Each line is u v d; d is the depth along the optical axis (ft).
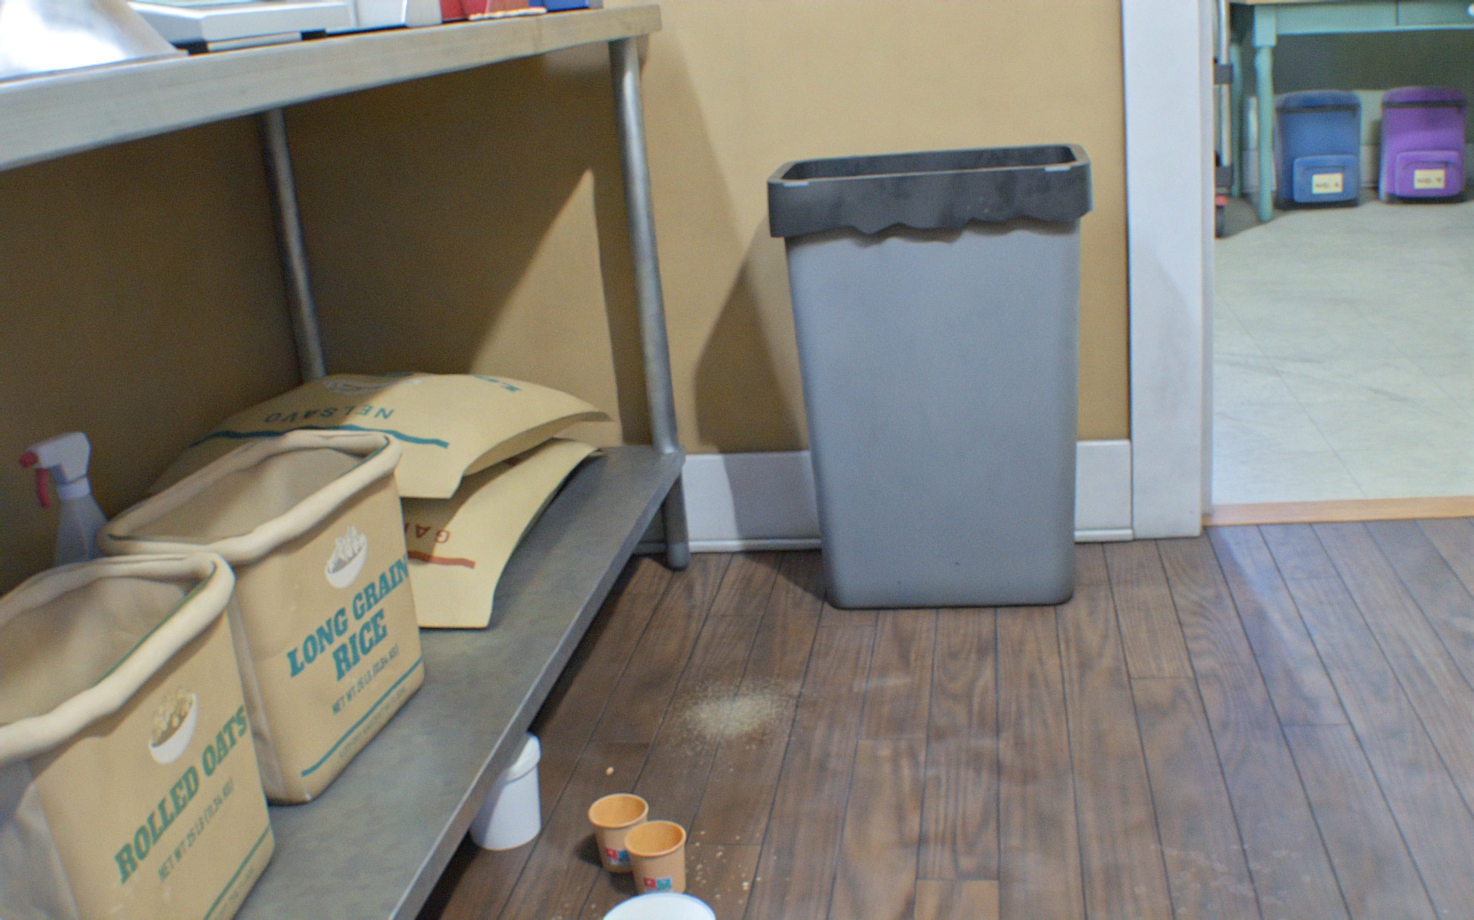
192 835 3.382
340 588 4.261
